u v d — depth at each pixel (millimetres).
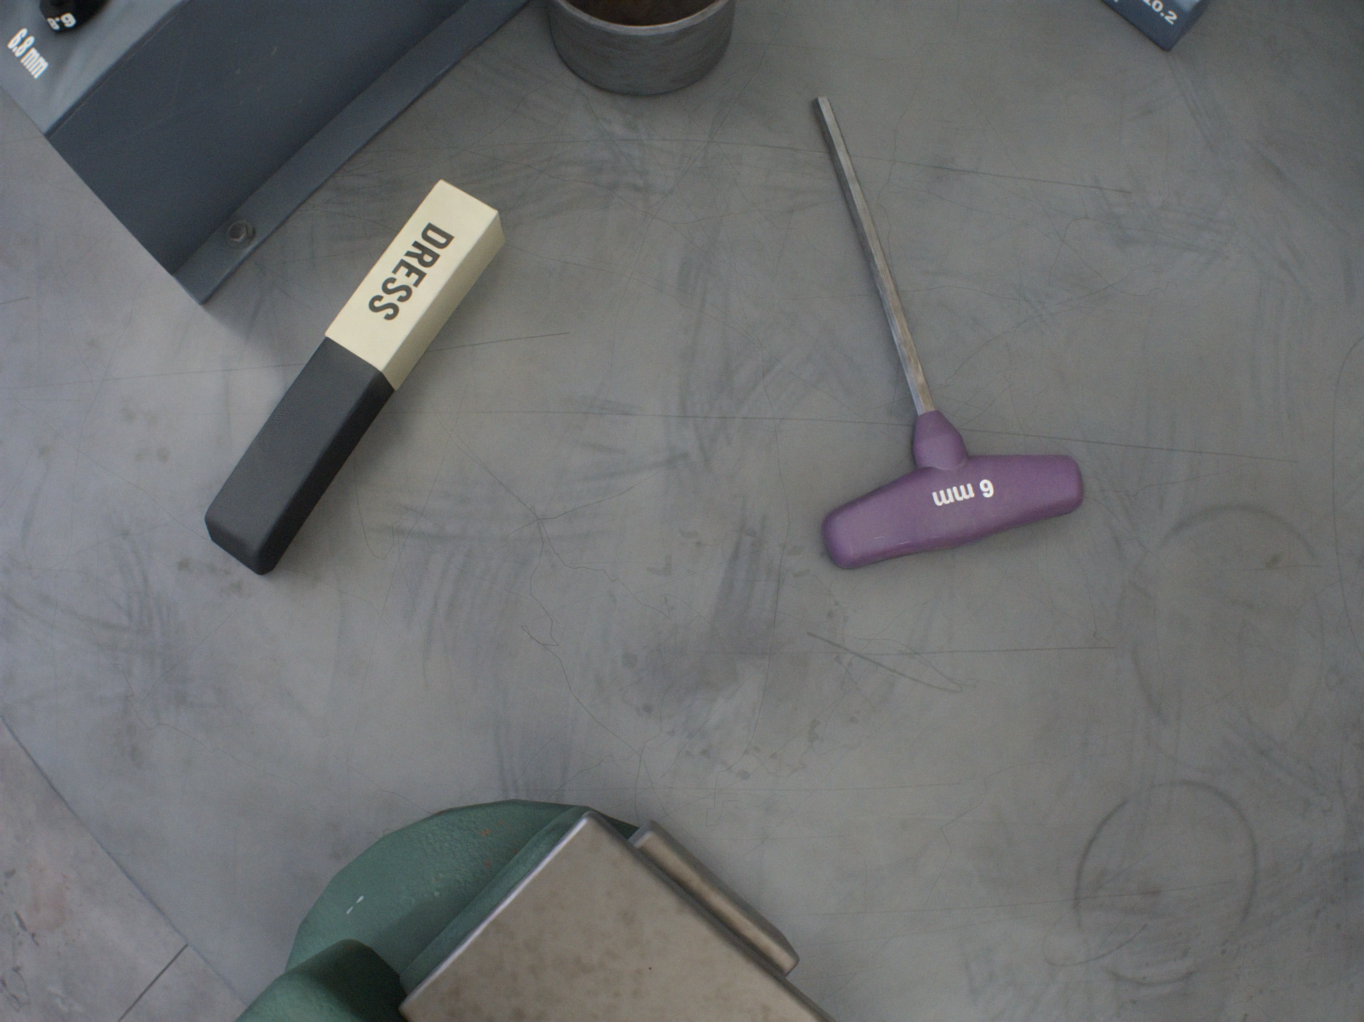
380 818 385
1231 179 436
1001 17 447
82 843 1237
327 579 400
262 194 423
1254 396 418
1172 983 376
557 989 244
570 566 402
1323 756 392
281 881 380
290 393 386
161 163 361
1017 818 388
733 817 387
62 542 400
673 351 417
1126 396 417
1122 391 417
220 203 410
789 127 435
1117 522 408
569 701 394
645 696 394
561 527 405
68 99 299
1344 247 432
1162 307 424
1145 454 413
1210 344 422
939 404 415
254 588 399
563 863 249
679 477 408
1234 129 441
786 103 437
